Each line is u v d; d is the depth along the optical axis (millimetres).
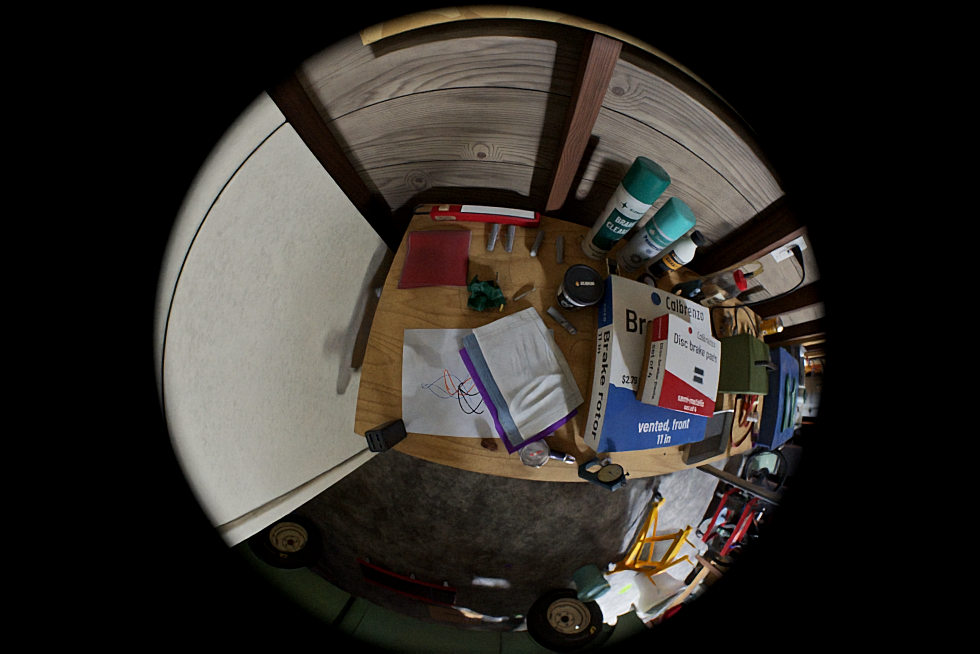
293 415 233
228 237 84
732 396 308
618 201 225
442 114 229
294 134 95
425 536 975
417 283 369
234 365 123
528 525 991
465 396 338
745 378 200
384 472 1077
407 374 346
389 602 720
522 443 301
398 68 110
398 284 377
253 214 107
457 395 338
